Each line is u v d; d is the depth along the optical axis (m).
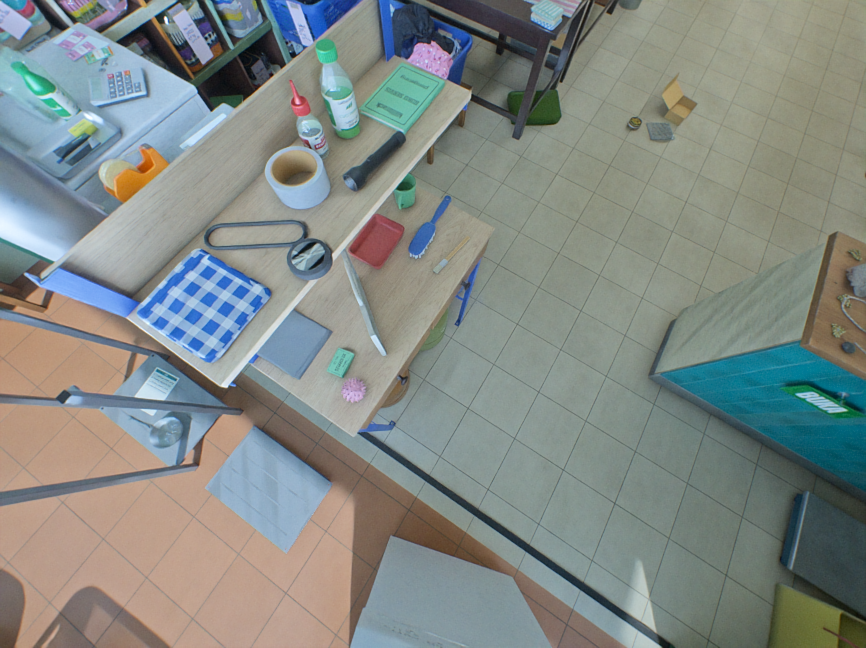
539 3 1.748
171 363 1.835
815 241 2.224
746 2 3.078
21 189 0.380
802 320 1.137
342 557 1.561
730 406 1.635
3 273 1.912
